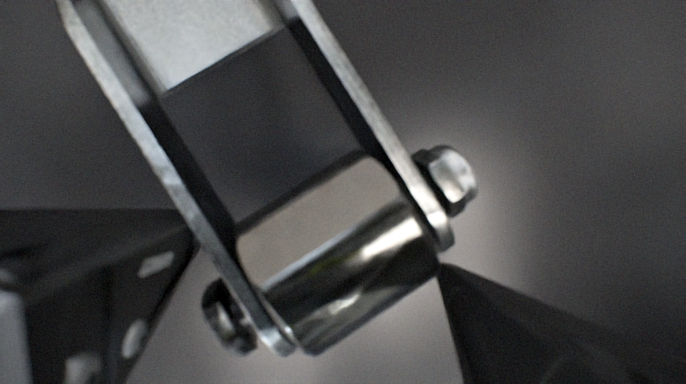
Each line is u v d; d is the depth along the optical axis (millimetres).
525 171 150
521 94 147
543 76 148
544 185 151
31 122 135
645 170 153
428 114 145
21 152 135
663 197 155
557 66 148
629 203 154
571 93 149
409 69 144
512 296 81
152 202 140
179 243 74
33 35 133
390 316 149
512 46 146
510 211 150
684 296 158
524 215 151
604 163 152
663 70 151
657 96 152
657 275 157
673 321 159
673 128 153
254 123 141
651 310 158
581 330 67
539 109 148
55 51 134
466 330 83
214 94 139
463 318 85
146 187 139
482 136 147
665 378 53
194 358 145
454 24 144
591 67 149
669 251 156
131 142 138
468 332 82
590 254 154
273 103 141
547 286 153
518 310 71
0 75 133
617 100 150
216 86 139
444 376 153
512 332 66
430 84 145
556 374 55
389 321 150
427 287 150
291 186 143
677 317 159
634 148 152
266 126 141
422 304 150
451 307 92
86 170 137
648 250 156
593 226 153
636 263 156
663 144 153
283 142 142
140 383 144
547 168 150
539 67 147
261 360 147
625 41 149
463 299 88
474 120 147
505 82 147
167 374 144
